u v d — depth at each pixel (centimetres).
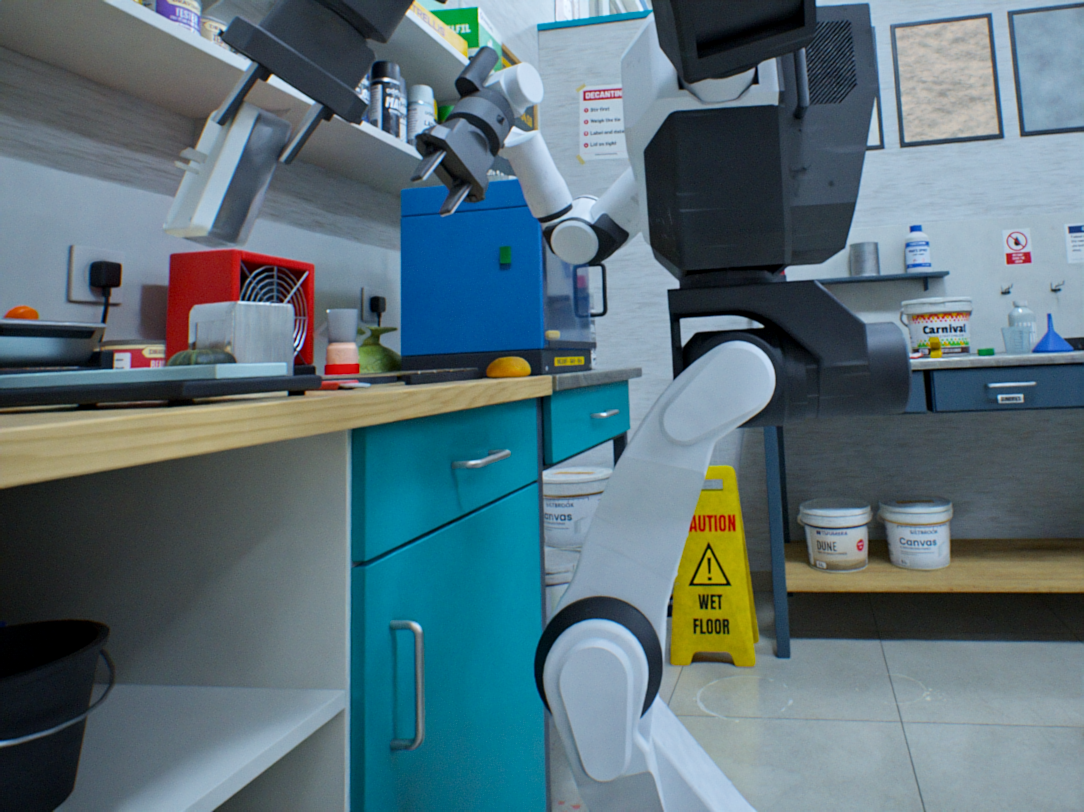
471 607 105.1
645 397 303.4
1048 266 280.8
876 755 167.8
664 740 82.7
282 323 110.8
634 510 84.1
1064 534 272.4
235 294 117.3
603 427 178.5
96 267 111.0
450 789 96.0
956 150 293.8
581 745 76.5
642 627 81.2
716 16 70.4
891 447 285.6
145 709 77.0
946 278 286.4
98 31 100.1
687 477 82.2
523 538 125.4
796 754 169.8
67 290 108.8
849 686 202.8
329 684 79.7
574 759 77.2
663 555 83.6
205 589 83.3
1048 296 279.7
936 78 297.8
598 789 77.3
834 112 84.8
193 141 135.1
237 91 60.9
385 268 193.0
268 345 108.2
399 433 89.7
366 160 167.2
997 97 292.7
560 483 269.8
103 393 64.3
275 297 127.3
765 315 85.6
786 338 87.6
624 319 308.4
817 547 243.4
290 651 80.9
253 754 66.7
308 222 165.5
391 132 166.8
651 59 82.2
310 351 135.3
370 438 83.7
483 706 106.7
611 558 83.5
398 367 162.9
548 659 78.5
